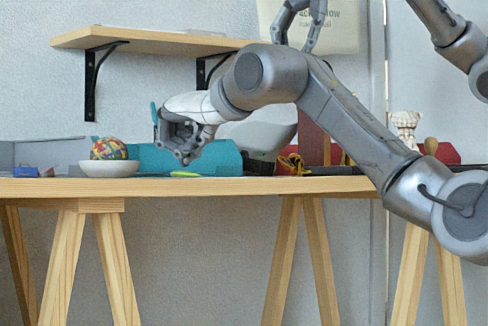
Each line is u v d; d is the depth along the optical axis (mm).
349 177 1414
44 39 1757
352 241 2136
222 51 1835
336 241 2109
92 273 1768
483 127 1956
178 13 1926
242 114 1195
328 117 1137
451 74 2049
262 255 1991
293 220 1892
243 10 2017
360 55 2196
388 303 2176
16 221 1568
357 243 2144
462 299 1615
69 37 1683
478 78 1535
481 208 942
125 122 1837
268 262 1998
